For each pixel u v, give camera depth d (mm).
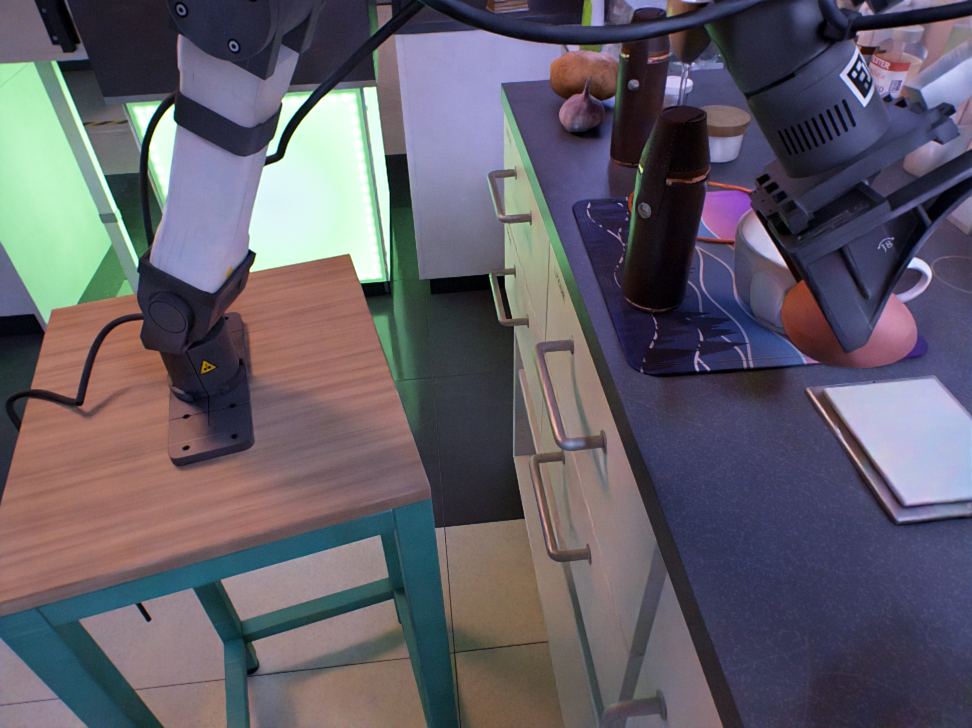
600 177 781
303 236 2035
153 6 1599
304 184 1931
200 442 590
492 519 1540
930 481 428
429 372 1924
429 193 1948
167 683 1280
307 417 624
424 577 638
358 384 656
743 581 391
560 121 908
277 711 1236
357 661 1302
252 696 1258
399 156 3016
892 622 370
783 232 383
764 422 485
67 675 564
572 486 745
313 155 1879
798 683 347
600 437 575
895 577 391
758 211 444
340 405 635
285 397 645
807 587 387
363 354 690
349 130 1845
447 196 1960
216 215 498
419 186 1931
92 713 607
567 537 808
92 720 614
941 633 365
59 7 1560
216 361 617
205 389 626
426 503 571
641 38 270
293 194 1946
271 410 632
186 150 467
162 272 532
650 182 508
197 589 1088
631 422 489
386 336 2052
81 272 2273
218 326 619
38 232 2042
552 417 596
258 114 442
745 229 560
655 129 496
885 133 358
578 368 657
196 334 572
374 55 1783
